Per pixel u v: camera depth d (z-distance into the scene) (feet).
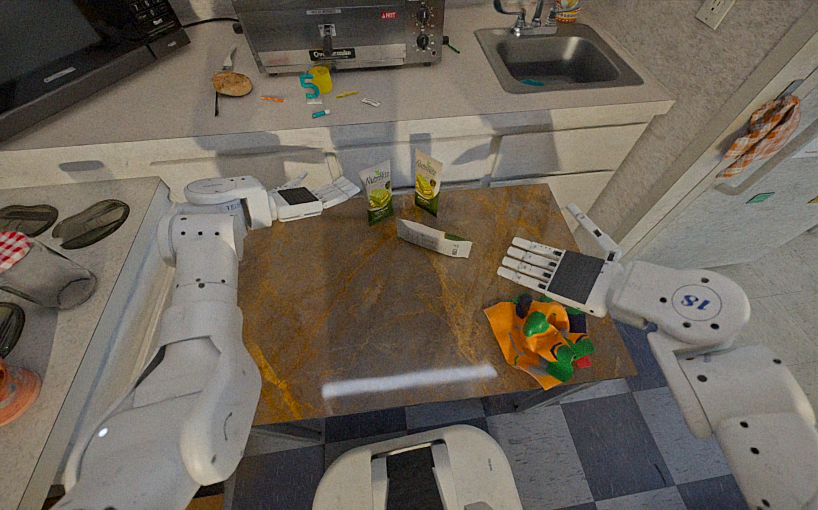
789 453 0.913
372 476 2.467
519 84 2.772
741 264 5.325
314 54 2.656
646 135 3.048
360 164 2.820
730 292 1.071
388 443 2.783
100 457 0.946
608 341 2.194
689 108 2.600
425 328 2.227
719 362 1.070
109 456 0.931
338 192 2.193
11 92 2.152
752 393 0.983
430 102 2.616
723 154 2.587
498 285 2.424
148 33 2.704
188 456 0.948
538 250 1.723
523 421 3.979
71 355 1.851
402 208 2.840
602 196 3.767
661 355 1.153
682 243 4.029
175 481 0.907
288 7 2.370
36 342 1.889
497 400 4.109
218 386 1.105
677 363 1.126
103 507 0.749
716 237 4.030
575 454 3.793
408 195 2.929
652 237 3.583
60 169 2.500
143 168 2.601
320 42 2.582
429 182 2.457
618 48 3.190
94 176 2.596
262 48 2.552
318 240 2.633
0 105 2.130
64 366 1.816
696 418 1.040
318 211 2.085
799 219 3.953
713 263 4.749
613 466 3.732
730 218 3.670
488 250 2.601
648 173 3.076
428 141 2.750
